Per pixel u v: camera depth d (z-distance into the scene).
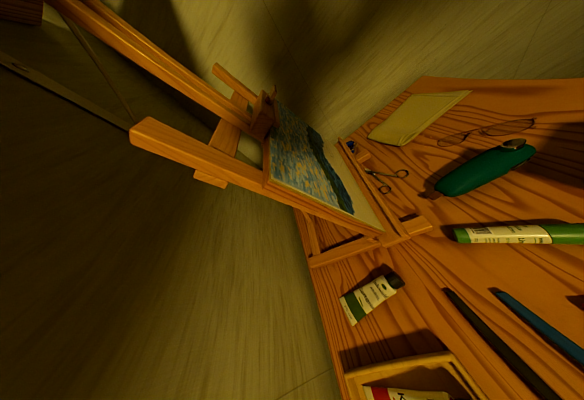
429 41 0.459
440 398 0.211
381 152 0.454
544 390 0.192
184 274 0.210
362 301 0.307
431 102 0.423
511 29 0.495
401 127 0.442
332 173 0.282
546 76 0.616
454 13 0.437
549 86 0.314
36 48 0.257
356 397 0.260
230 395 0.187
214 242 0.269
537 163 0.272
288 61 0.416
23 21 0.264
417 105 0.445
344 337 0.311
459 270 0.260
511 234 0.235
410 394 0.228
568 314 0.210
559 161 0.263
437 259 0.279
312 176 0.214
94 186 0.198
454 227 0.286
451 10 0.432
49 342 0.135
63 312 0.143
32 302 0.138
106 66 0.325
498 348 0.211
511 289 0.231
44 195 0.171
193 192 0.296
